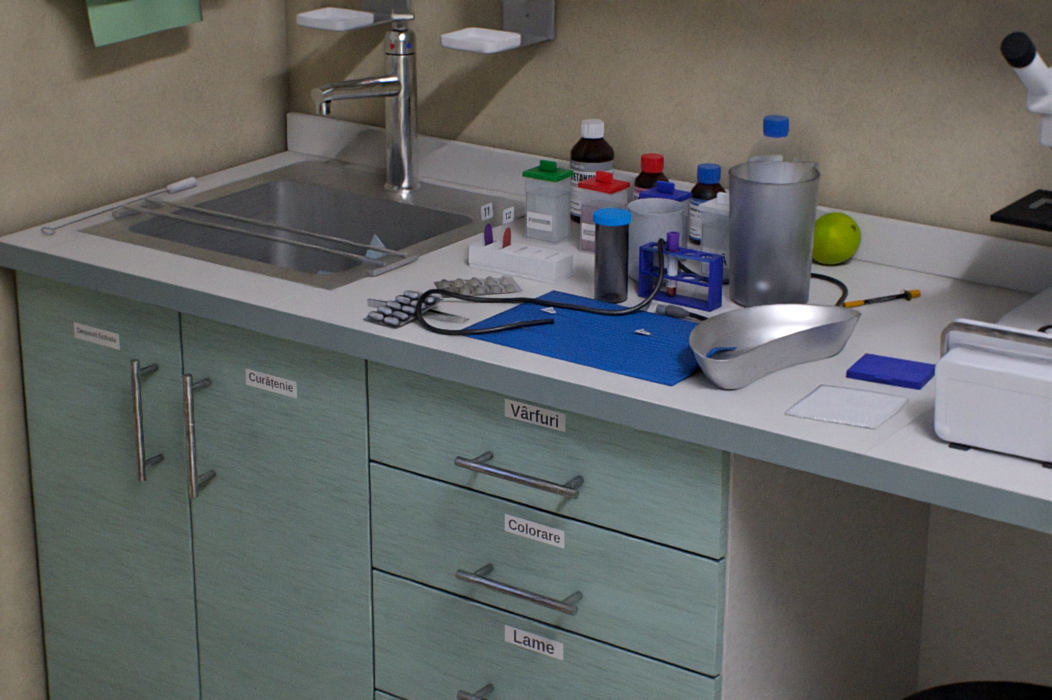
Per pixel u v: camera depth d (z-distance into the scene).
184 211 3.037
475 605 2.603
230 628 2.877
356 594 2.718
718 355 2.450
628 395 2.340
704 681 2.428
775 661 2.537
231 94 3.236
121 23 2.919
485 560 2.573
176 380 2.804
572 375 2.399
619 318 2.575
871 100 2.756
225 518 2.822
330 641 2.770
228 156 3.258
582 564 2.486
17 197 2.928
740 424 2.262
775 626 2.518
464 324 2.564
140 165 3.108
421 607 2.657
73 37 2.954
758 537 2.435
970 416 2.175
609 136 3.009
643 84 2.953
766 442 2.248
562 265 2.718
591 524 2.468
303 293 2.674
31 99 2.914
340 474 2.676
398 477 2.619
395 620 2.690
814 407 2.297
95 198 3.048
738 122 2.881
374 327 2.552
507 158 3.103
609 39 2.965
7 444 3.003
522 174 2.865
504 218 2.741
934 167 2.731
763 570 2.462
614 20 2.952
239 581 2.840
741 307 2.627
